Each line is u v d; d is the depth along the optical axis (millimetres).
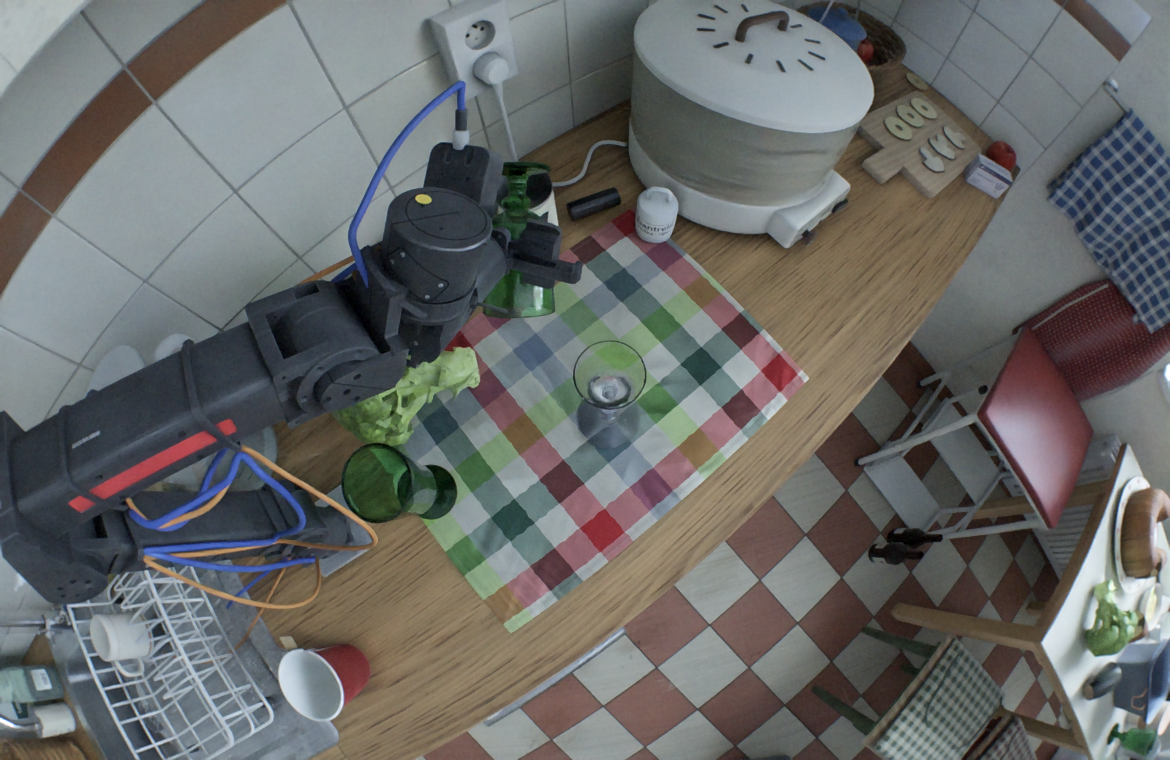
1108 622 434
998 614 1152
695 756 1116
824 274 605
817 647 1203
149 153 278
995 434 780
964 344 1183
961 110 731
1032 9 400
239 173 380
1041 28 413
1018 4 420
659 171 583
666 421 552
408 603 498
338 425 567
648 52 447
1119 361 621
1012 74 551
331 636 484
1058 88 471
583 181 663
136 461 171
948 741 661
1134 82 295
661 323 590
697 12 456
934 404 1414
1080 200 541
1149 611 443
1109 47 300
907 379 1447
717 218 597
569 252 625
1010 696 1026
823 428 542
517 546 515
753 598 1269
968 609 1178
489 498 533
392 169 539
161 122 267
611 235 631
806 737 1104
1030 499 744
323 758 426
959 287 1084
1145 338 528
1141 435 635
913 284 598
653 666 1221
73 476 139
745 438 543
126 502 187
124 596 489
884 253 615
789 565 1292
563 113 661
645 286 606
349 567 511
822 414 547
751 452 538
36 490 121
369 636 485
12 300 220
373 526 527
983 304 1032
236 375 211
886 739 694
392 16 359
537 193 592
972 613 1171
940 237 624
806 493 1355
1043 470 734
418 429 560
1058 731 571
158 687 441
